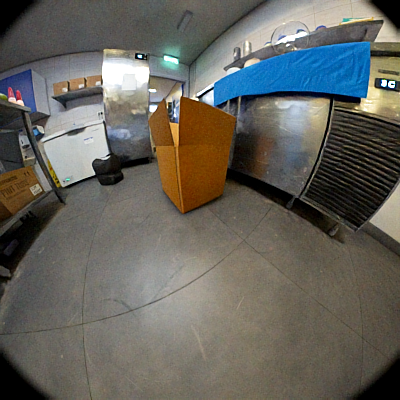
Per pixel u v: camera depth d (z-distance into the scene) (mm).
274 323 68
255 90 291
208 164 384
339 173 154
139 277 175
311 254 192
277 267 196
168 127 235
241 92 342
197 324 95
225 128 334
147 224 353
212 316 112
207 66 832
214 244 295
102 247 216
